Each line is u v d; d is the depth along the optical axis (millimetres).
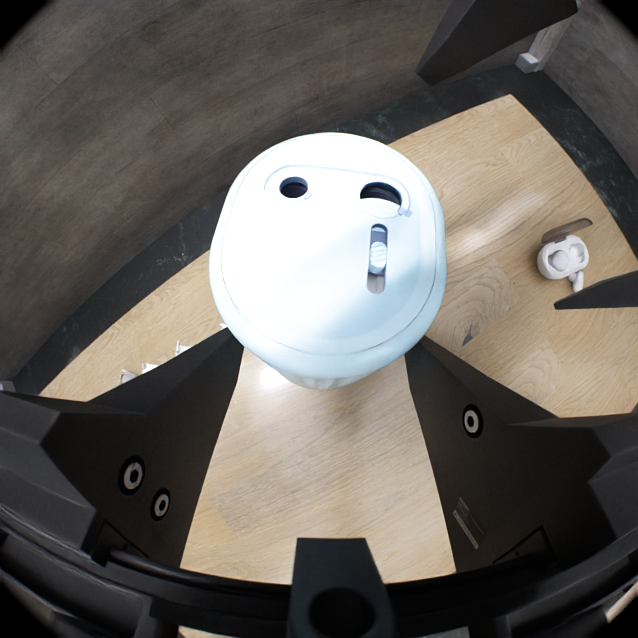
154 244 327
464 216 305
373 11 185
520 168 310
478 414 61
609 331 273
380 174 88
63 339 320
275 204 85
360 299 77
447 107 330
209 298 310
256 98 232
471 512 58
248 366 298
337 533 267
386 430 280
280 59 202
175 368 68
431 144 321
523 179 307
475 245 300
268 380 295
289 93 246
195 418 70
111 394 54
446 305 293
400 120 330
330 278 78
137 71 143
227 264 78
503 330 285
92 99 138
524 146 314
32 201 166
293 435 285
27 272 216
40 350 322
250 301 76
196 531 275
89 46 102
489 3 51
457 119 325
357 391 288
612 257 285
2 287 199
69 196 193
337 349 72
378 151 90
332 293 77
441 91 335
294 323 74
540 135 316
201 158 263
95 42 103
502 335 285
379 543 262
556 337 279
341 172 89
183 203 305
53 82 105
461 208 307
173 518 58
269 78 217
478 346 285
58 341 321
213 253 79
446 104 331
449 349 287
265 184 87
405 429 279
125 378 298
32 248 201
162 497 53
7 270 192
